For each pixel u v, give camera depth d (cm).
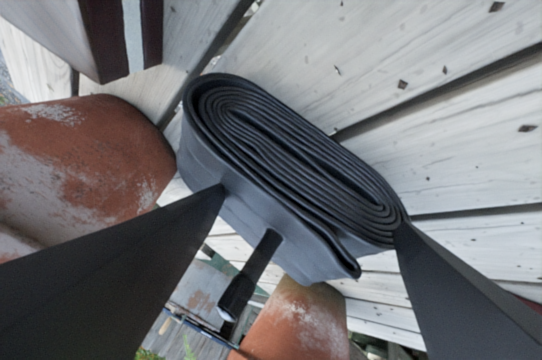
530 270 11.9
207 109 8.1
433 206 11.6
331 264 7.3
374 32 7.4
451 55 7.0
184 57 11.4
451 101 7.9
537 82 6.7
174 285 6.5
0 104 256.6
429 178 10.4
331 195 8.6
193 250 7.1
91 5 7.2
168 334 314.1
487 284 5.0
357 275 7.0
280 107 10.5
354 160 10.8
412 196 11.7
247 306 289.4
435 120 8.6
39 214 10.0
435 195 11.0
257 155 8.0
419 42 7.1
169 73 12.6
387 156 10.6
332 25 7.8
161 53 11.6
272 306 24.3
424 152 9.7
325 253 7.3
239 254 32.0
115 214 13.4
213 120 7.9
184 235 6.2
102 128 13.6
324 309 22.9
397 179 11.3
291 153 9.6
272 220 8.0
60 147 11.5
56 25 8.0
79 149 12.1
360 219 8.6
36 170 10.3
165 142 17.5
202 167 8.4
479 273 5.4
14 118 11.1
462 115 8.1
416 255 6.8
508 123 7.7
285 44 8.9
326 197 8.5
